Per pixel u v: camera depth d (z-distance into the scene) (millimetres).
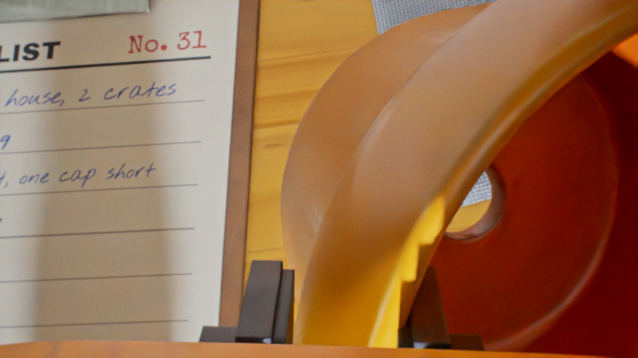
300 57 583
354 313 214
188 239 555
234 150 568
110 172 574
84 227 566
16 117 593
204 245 552
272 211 557
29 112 593
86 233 565
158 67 590
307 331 233
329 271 227
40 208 573
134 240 559
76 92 593
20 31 611
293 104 575
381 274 209
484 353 159
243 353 157
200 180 564
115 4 603
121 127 582
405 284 205
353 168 233
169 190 565
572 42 206
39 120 591
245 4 595
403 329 206
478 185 544
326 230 233
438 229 204
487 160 204
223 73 582
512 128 204
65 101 592
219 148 569
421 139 217
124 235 561
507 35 220
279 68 583
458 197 204
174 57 590
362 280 214
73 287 556
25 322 554
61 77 597
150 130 578
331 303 224
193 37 592
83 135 584
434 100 221
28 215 573
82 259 560
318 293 230
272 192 561
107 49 598
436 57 233
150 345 159
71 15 607
